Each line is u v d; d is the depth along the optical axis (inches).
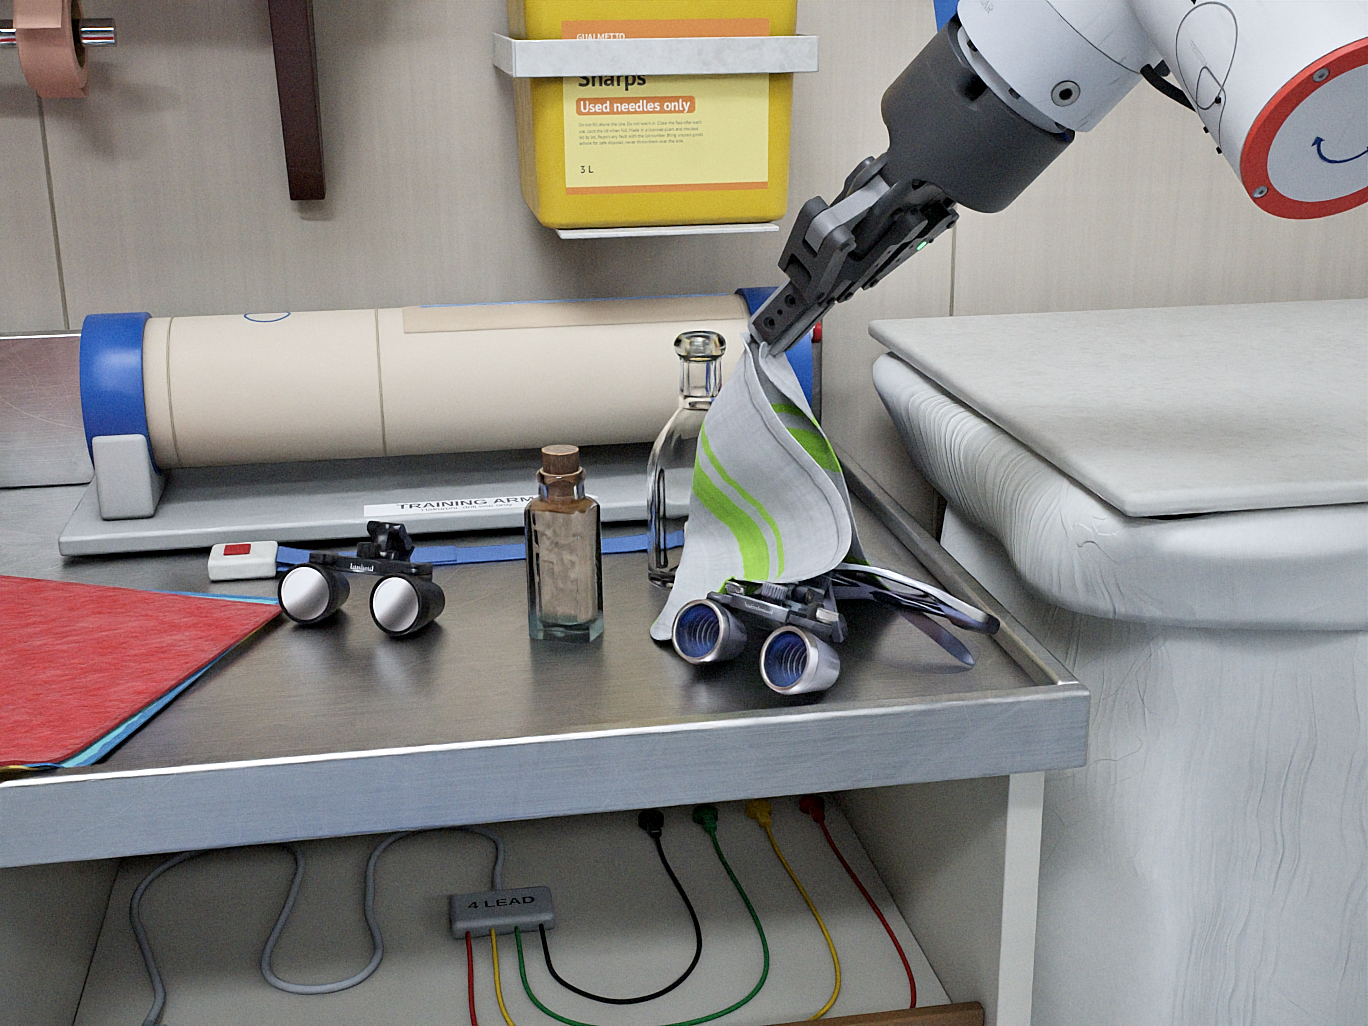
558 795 27.86
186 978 36.92
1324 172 23.68
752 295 41.11
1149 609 31.51
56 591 35.04
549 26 36.99
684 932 38.52
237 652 32.41
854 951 37.70
